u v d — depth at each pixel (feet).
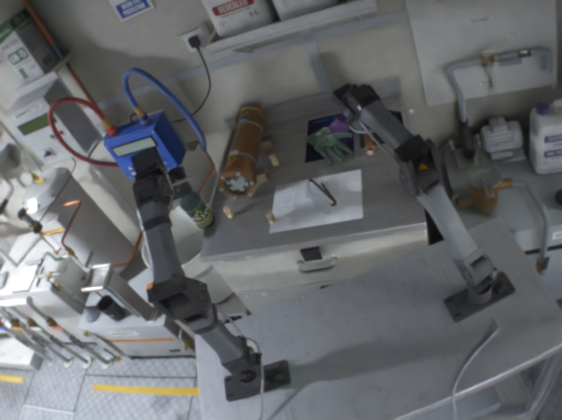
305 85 5.461
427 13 4.488
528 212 4.686
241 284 5.158
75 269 7.506
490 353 3.188
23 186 7.432
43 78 5.020
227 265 4.892
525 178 5.009
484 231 3.953
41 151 5.443
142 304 6.410
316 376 3.631
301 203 4.688
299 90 5.526
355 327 3.814
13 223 8.353
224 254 4.606
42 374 8.373
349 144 5.051
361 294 4.017
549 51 4.320
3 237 8.807
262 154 5.521
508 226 4.679
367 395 3.357
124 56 5.327
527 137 5.420
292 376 3.709
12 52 4.790
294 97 5.613
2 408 8.083
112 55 5.322
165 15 4.869
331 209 4.476
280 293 5.224
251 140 5.123
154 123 4.816
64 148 5.371
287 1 4.109
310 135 5.353
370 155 4.807
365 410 3.278
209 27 4.962
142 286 7.044
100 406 7.358
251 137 5.153
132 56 5.322
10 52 4.789
